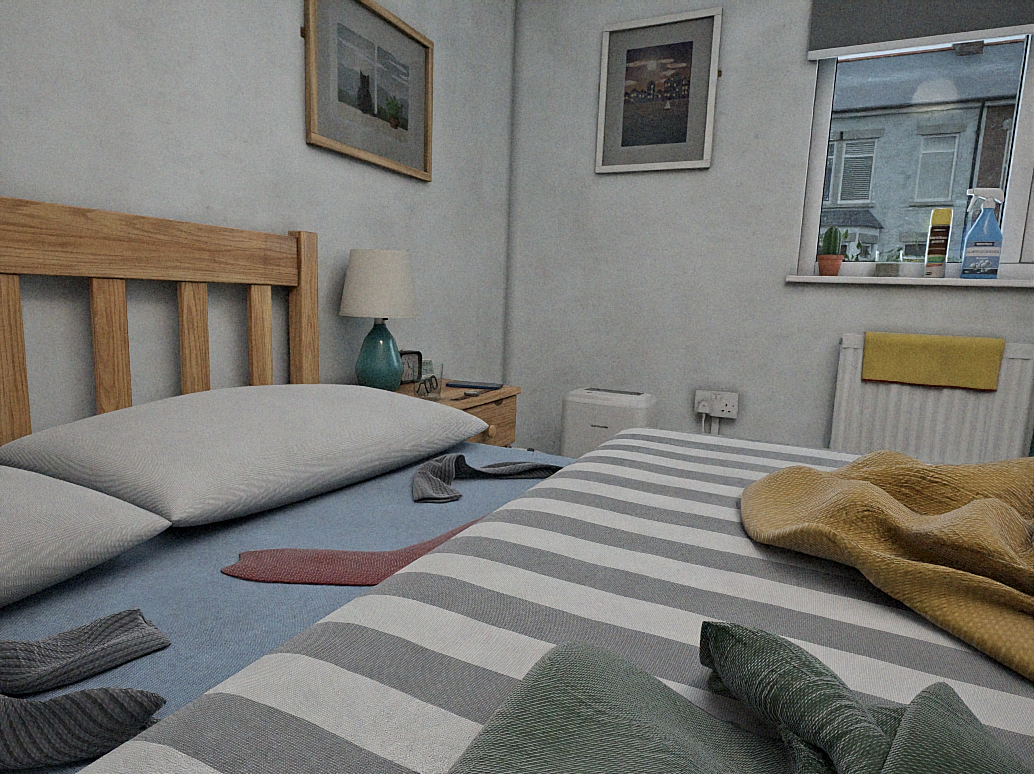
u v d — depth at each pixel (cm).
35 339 102.3
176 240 117.0
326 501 91.4
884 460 76.2
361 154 165.8
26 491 61.1
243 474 77.6
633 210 228.4
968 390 183.1
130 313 116.1
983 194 184.8
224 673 49.9
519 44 240.1
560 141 237.4
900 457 75.0
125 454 79.5
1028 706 36.7
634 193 227.5
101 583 64.0
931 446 189.2
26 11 96.9
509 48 237.4
